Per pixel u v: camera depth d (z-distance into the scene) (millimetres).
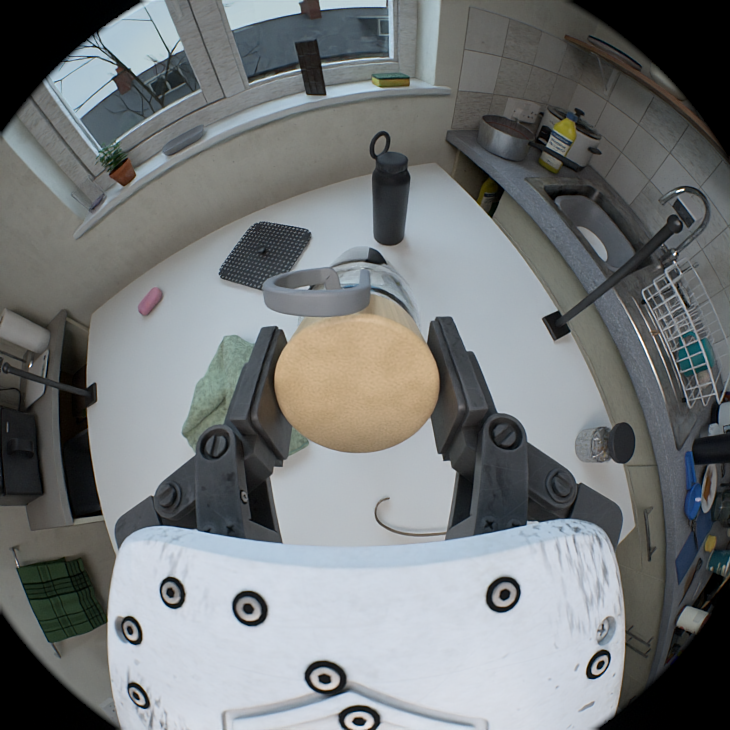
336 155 634
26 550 274
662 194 348
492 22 208
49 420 442
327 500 440
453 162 765
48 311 529
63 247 412
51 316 555
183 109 373
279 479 455
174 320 566
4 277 286
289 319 539
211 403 446
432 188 632
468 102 508
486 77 409
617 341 420
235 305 560
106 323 596
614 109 303
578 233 469
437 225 589
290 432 92
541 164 553
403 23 282
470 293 531
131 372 539
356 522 426
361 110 504
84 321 694
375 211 490
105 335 583
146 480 462
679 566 204
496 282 535
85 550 556
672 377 357
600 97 314
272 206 647
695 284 365
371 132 585
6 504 255
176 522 54
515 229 651
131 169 390
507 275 539
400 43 352
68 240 409
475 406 60
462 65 374
